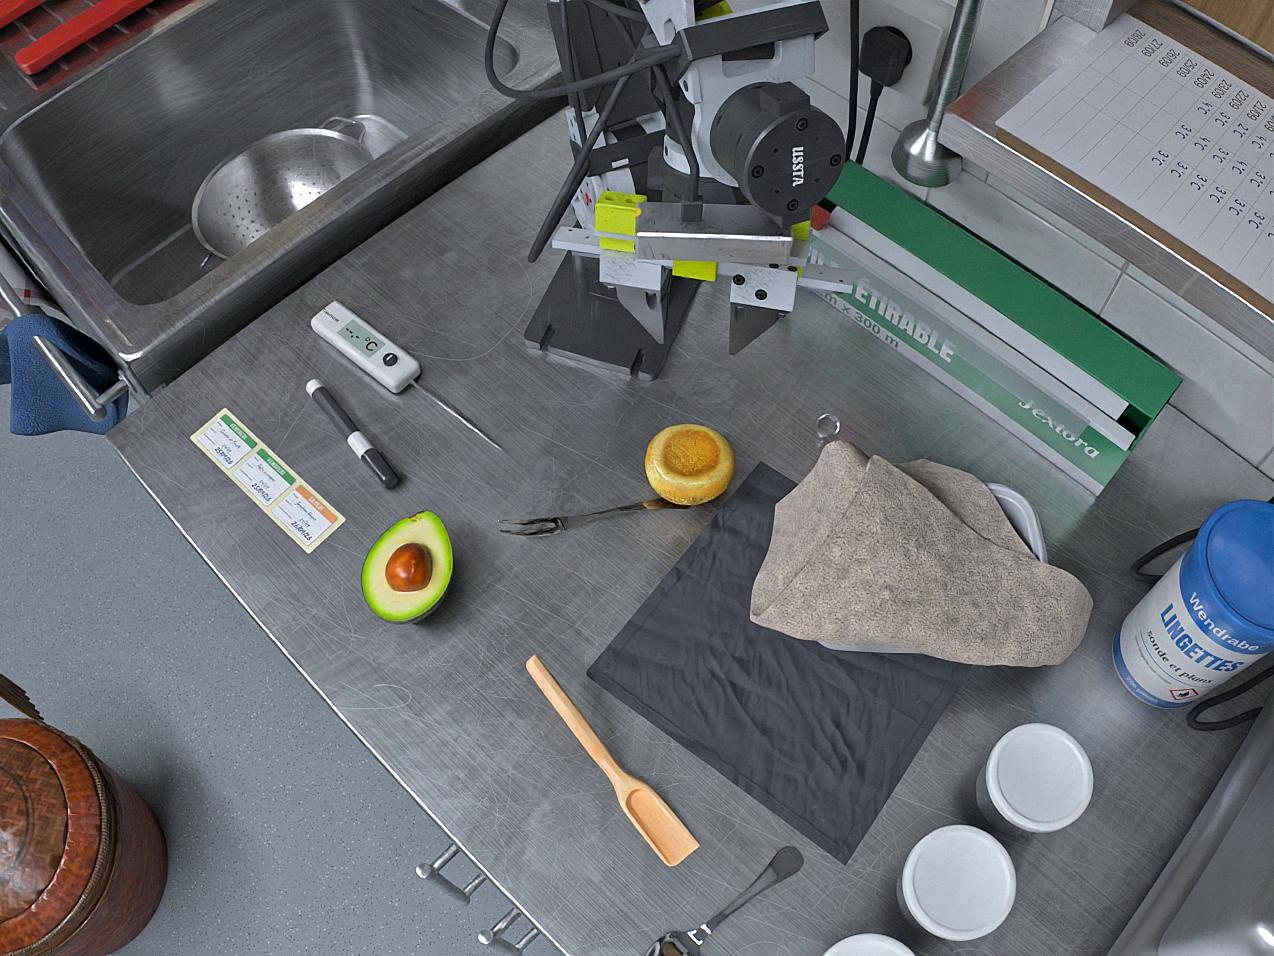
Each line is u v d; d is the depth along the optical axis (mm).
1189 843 638
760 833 697
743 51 551
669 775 718
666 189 627
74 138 1126
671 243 571
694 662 760
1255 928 478
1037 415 823
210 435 863
